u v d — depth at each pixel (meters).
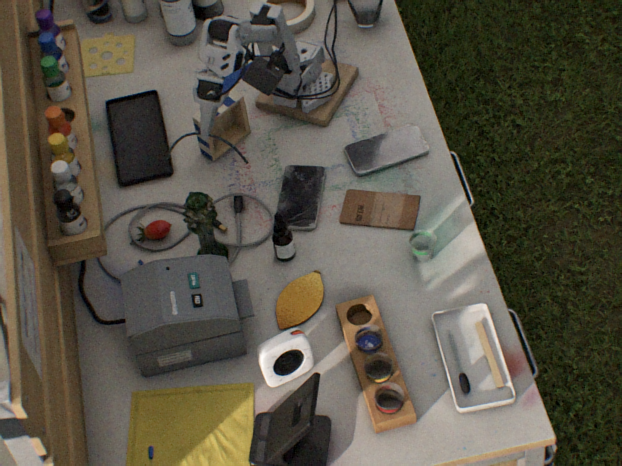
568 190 3.007
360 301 1.906
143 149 2.183
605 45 3.290
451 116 3.184
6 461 2.255
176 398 1.864
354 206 2.051
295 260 2.001
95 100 2.273
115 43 2.360
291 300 1.946
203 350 1.869
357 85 2.227
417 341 1.882
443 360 1.845
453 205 2.036
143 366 1.870
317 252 2.006
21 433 1.505
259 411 1.837
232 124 2.183
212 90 1.852
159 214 2.091
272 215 2.057
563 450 2.579
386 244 2.001
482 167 3.080
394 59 2.257
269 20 1.973
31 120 1.978
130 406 1.866
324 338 1.903
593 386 2.674
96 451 1.825
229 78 1.839
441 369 1.848
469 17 3.388
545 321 2.781
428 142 2.126
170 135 2.200
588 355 2.721
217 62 1.855
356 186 2.083
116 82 2.296
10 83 1.862
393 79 2.227
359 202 2.055
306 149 2.146
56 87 2.046
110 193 2.131
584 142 3.094
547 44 3.315
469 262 1.962
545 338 2.750
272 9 1.975
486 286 1.931
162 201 2.108
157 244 2.051
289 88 2.104
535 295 2.827
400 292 1.941
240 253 2.021
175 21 2.289
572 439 2.591
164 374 1.894
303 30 2.329
